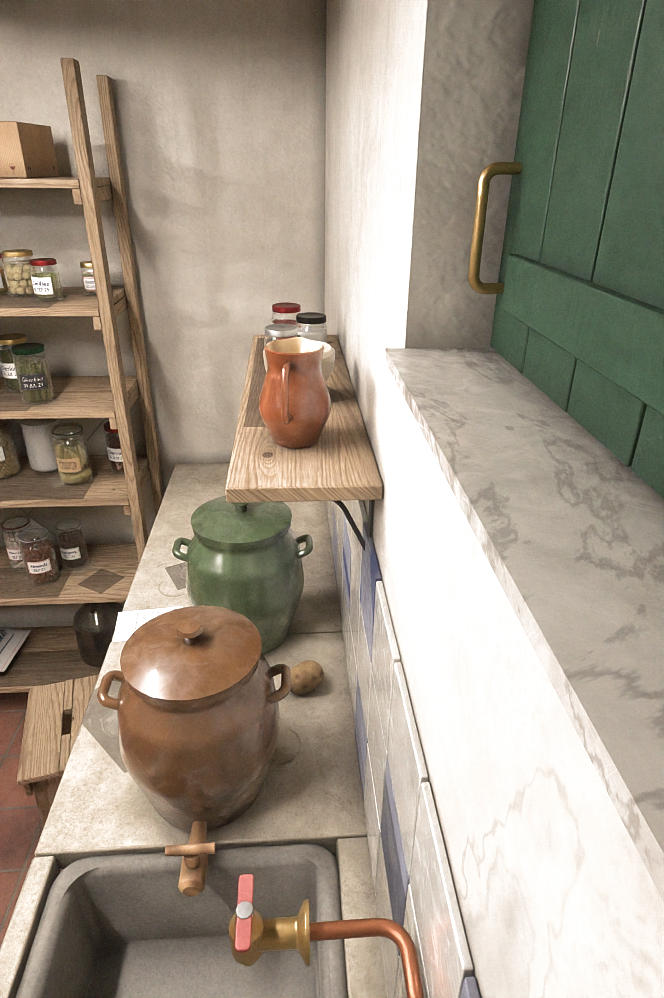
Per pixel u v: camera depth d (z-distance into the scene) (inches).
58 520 89.82
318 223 74.04
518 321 21.58
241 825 39.29
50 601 79.71
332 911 34.78
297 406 32.92
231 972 38.56
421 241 23.20
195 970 38.62
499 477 14.66
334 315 61.83
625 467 15.27
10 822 74.39
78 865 36.81
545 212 19.17
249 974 38.48
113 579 83.66
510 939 13.83
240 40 65.19
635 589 10.81
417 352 24.47
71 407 69.54
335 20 53.62
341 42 48.65
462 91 21.05
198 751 34.11
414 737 23.40
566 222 17.71
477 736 16.07
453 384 20.91
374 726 34.21
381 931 22.89
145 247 73.84
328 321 71.05
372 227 33.51
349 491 31.00
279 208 72.97
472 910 16.84
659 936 8.07
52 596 80.16
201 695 33.35
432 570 20.87
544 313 18.52
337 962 32.53
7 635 92.14
